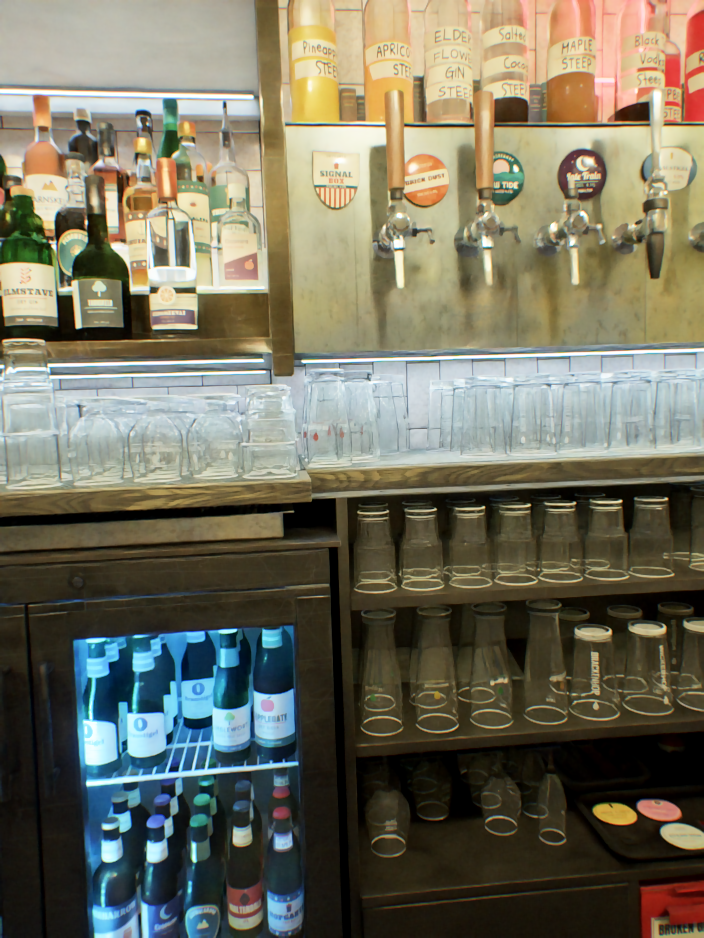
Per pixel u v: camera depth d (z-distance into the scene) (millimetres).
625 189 1241
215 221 1478
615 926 1310
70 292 1289
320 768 1159
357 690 1471
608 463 1307
